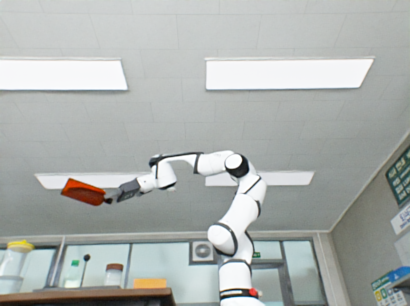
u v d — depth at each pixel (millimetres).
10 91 2980
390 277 3484
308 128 3497
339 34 2583
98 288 1214
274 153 3854
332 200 4854
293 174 4196
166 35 2546
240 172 1375
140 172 4110
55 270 5298
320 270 5354
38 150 3698
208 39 2583
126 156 3832
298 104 3197
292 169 4146
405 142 3638
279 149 3792
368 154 3916
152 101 3114
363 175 4300
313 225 5582
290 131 3530
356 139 3674
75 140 3568
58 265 5363
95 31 2508
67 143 3608
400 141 3685
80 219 5172
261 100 3138
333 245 5616
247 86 2955
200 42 2603
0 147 3638
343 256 5256
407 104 3241
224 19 2450
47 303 1206
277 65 2775
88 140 3573
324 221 5456
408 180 3576
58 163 3914
